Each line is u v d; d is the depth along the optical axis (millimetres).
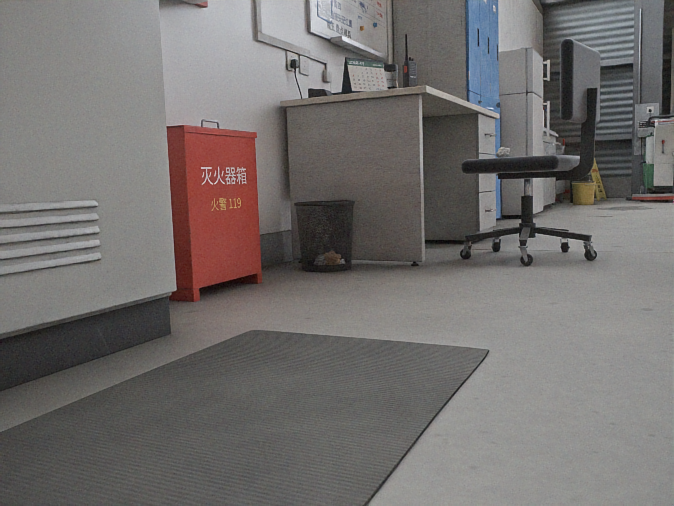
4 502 732
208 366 1260
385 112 2646
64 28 1236
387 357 1280
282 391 1091
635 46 8624
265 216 2794
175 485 759
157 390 1121
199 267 2030
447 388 1077
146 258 1450
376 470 780
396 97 2617
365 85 2751
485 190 3574
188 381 1167
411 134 2605
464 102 3057
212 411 1006
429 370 1183
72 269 1263
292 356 1312
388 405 1005
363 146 2709
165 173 1502
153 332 1520
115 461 832
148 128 1448
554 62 9830
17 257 1149
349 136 2733
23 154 1160
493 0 4501
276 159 2868
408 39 4078
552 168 2492
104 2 1325
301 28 3053
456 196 3503
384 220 2703
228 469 797
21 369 1199
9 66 1131
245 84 2638
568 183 9779
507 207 5487
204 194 2046
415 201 2630
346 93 2781
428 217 3591
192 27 2327
